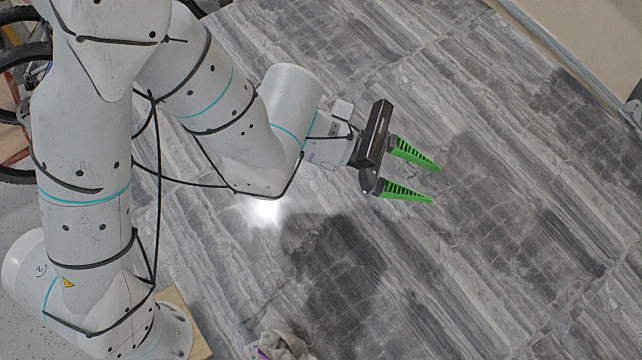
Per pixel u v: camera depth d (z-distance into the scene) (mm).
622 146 1106
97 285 543
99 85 425
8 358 1663
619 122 1140
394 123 1184
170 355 900
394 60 1281
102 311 554
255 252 1051
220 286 1020
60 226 493
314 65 1291
